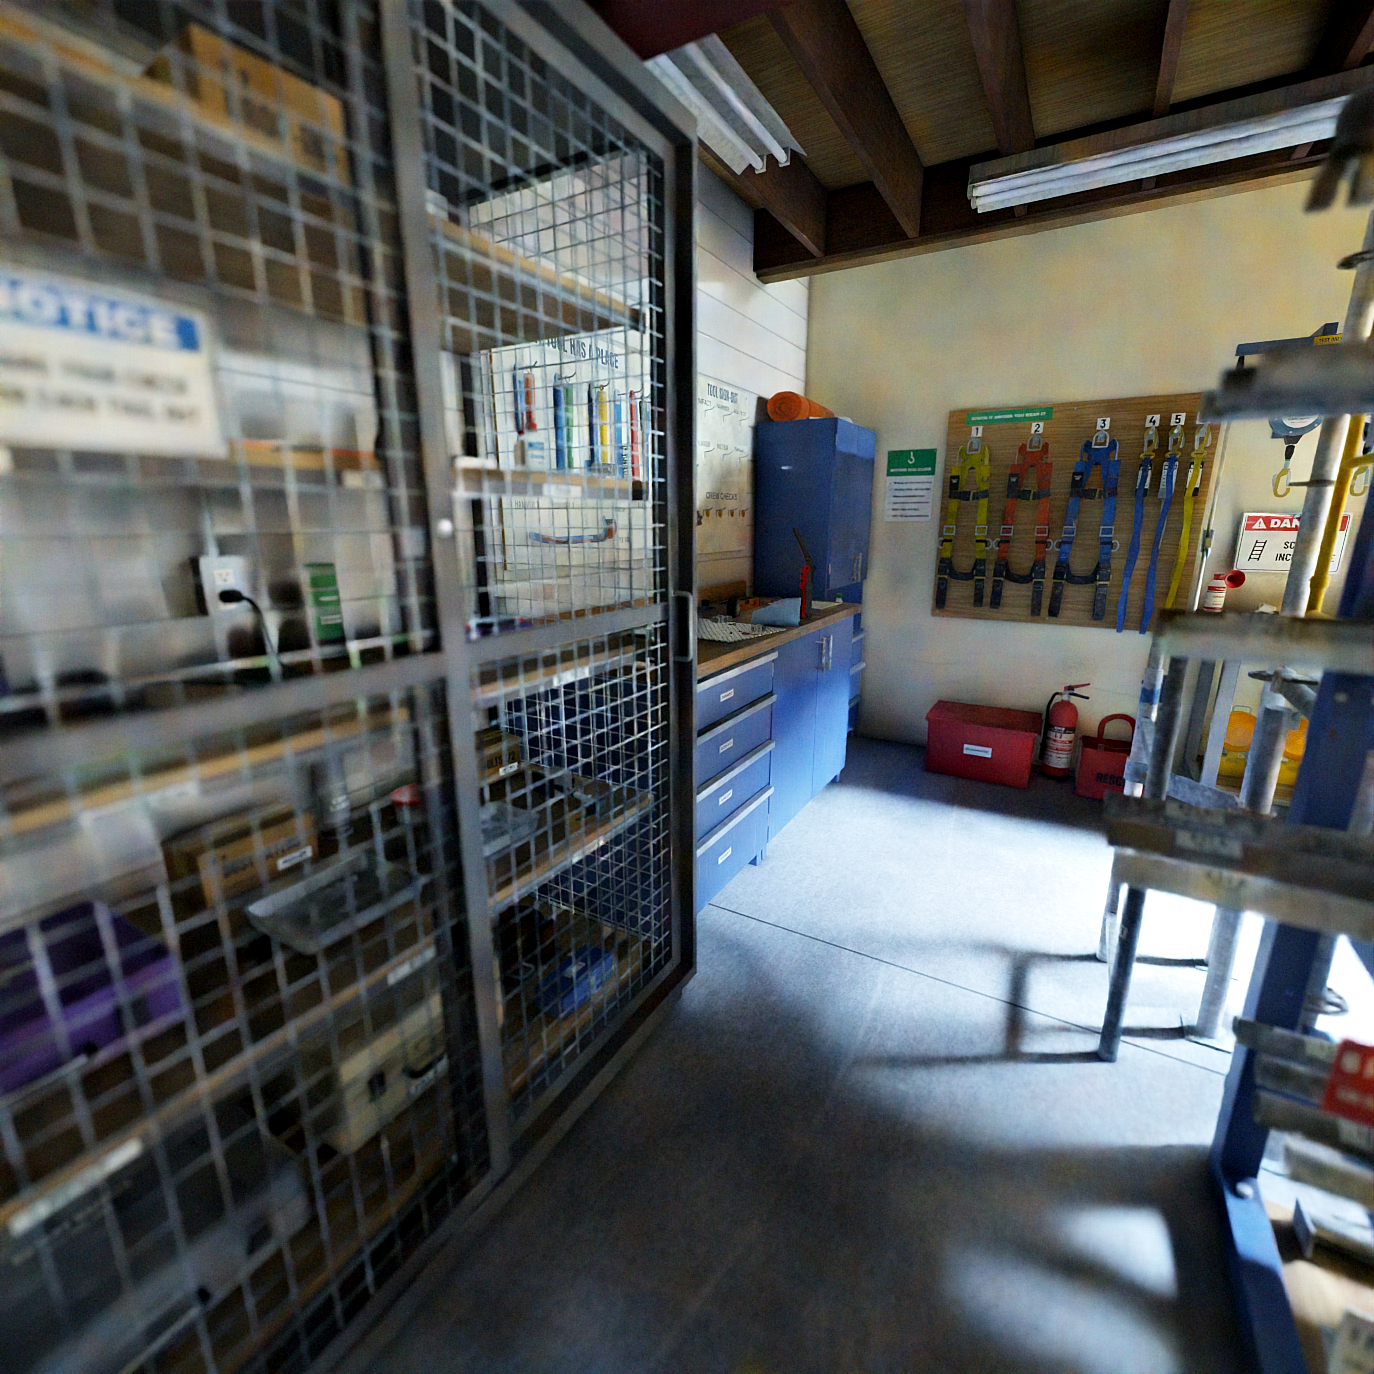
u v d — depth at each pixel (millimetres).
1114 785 3122
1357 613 1045
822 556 3277
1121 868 974
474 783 1072
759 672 2293
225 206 933
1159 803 1166
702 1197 1314
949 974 1955
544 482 1262
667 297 1417
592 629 1335
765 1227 1259
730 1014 1795
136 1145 808
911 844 2731
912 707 3893
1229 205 2780
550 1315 1122
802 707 2713
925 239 2765
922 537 3665
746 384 3202
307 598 811
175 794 796
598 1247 1225
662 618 1556
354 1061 1229
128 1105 828
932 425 3521
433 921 1093
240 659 1405
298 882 1263
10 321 567
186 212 953
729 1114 1495
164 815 1321
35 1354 859
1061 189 2192
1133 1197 1319
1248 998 1277
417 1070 1322
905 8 1857
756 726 2328
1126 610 3242
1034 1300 1146
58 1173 672
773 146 1916
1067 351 3160
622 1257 1208
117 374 631
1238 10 1872
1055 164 2023
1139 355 3028
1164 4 1848
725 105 1790
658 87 1246
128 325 634
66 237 1042
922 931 2157
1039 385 3244
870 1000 1848
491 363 1855
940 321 3401
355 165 826
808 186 2707
